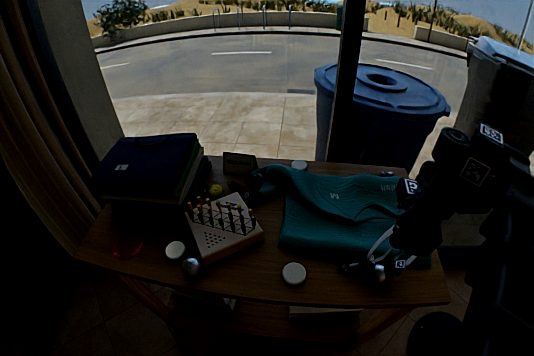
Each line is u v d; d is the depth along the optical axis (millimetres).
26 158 765
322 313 871
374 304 433
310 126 2407
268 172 687
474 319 92
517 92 1097
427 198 273
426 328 956
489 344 74
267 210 630
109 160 590
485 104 1330
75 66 836
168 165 564
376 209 599
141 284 737
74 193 948
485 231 166
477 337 86
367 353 935
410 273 474
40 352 836
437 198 256
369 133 929
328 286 471
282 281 485
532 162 1950
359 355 933
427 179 285
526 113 1134
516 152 194
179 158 580
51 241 1408
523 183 159
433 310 1038
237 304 993
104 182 530
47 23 626
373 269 445
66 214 1014
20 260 1259
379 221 565
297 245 522
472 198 233
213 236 531
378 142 973
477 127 209
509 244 107
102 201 1198
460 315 985
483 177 210
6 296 1035
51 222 920
